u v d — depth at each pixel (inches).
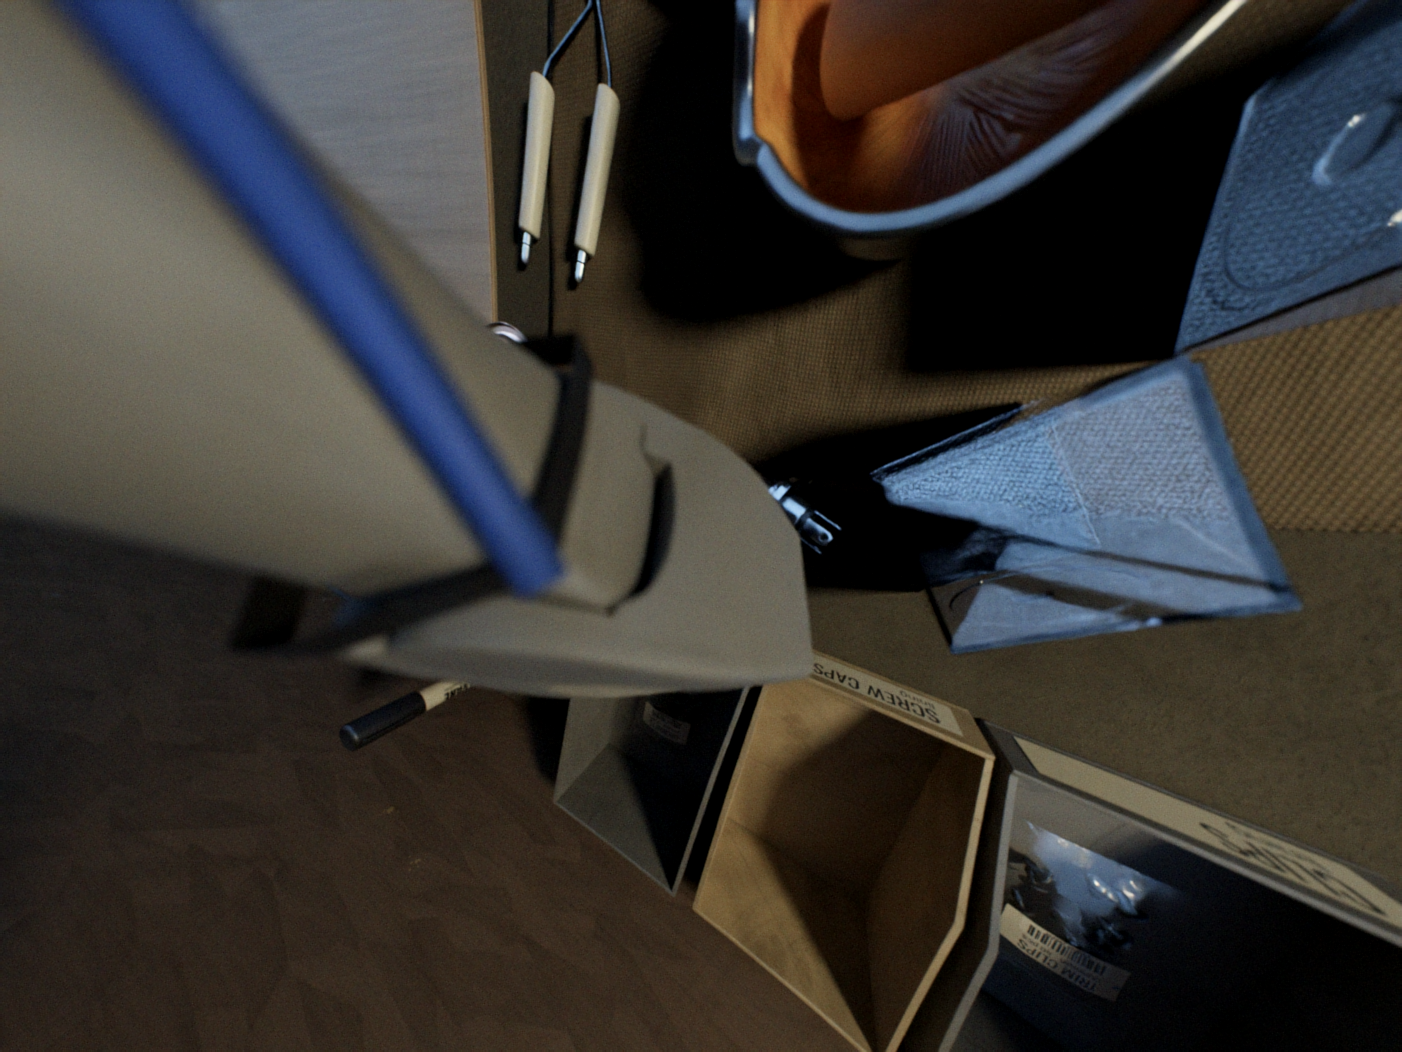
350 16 11.67
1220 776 7.26
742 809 11.76
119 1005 7.92
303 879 9.54
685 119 8.63
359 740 10.51
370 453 2.05
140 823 10.30
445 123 11.10
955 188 6.41
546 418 2.86
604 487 3.32
